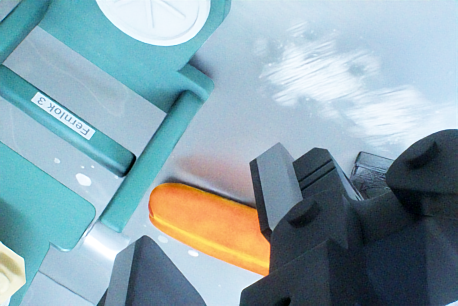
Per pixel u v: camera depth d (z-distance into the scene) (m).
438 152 0.111
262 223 0.133
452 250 0.112
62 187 0.458
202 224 0.601
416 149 0.113
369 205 0.124
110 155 0.497
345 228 0.111
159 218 0.618
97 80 0.586
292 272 0.098
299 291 0.093
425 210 0.109
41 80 0.609
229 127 0.569
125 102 0.591
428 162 0.111
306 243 0.115
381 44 0.477
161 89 0.542
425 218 0.110
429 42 0.464
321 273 0.093
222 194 0.617
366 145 0.533
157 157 0.495
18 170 0.454
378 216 0.119
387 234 0.113
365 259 0.116
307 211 0.119
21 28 0.499
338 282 0.094
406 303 0.118
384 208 0.120
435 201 0.105
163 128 0.508
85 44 0.541
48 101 0.497
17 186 0.452
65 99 0.613
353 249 0.108
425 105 0.494
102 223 0.459
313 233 0.116
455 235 0.110
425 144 0.112
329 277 0.092
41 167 0.680
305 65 0.508
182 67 0.524
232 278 0.682
